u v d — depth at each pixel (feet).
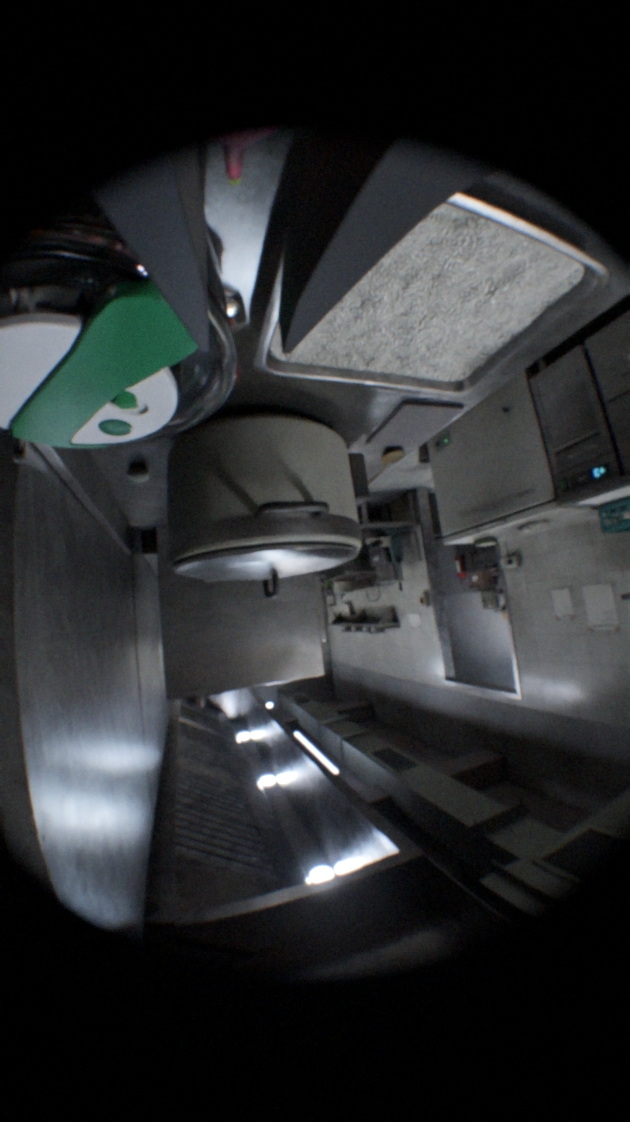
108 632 3.014
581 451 5.338
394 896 3.519
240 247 1.014
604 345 4.747
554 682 8.532
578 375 5.240
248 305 1.250
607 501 5.662
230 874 4.314
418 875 3.643
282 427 2.035
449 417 2.403
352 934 3.179
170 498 2.216
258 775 9.708
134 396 0.842
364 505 12.944
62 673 1.784
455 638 23.065
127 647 3.925
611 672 7.174
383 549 13.461
